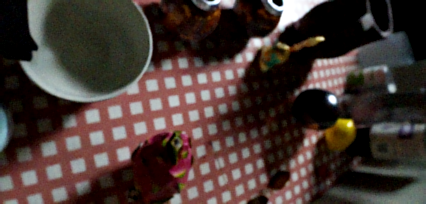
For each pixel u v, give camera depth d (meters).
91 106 0.280
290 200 0.437
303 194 0.459
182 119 0.341
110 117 0.290
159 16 0.315
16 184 0.226
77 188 0.259
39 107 0.249
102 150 0.280
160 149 0.229
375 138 0.489
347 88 0.596
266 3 0.344
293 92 0.478
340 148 0.477
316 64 0.536
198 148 0.349
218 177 0.360
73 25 0.266
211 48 0.384
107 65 0.288
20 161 0.232
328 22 0.415
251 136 0.405
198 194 0.339
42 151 0.245
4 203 0.215
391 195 0.400
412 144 0.416
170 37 0.347
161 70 0.333
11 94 0.235
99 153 0.278
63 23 0.257
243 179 0.385
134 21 0.270
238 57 0.412
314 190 0.479
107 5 0.267
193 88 0.357
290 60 0.486
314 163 0.488
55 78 0.243
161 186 0.237
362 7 0.358
